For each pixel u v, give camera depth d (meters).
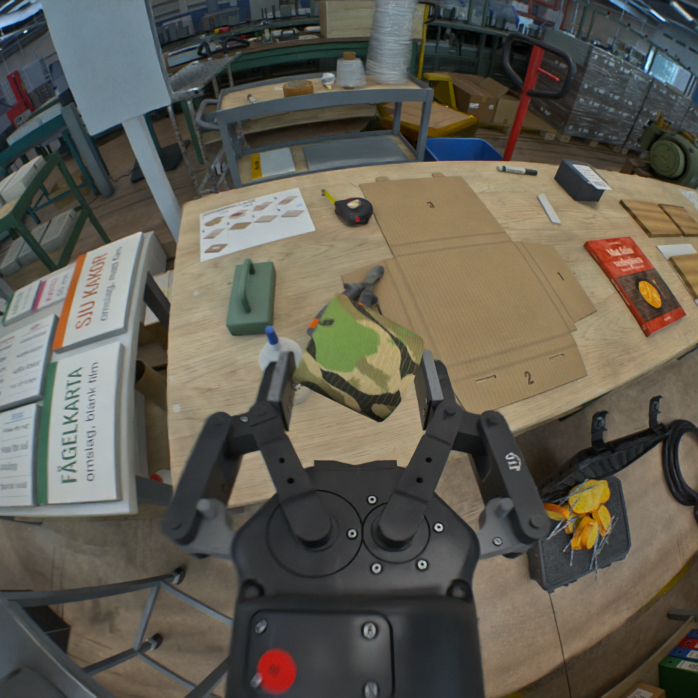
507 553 0.102
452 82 2.384
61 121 1.516
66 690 0.183
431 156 1.417
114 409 0.475
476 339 0.516
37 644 0.215
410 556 0.089
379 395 0.152
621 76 1.892
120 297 0.592
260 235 0.637
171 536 0.090
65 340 0.541
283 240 0.629
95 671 0.437
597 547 0.890
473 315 0.539
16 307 0.597
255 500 0.401
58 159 0.932
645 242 0.685
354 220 0.627
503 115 2.411
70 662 0.233
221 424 0.130
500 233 0.646
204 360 0.500
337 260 0.600
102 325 0.558
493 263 0.600
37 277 1.001
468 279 0.578
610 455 0.734
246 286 0.481
